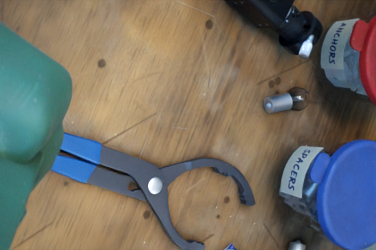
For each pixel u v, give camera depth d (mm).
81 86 533
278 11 587
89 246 549
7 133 70
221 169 605
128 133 560
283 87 649
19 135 71
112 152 543
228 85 612
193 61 589
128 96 557
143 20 559
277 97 628
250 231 641
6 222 63
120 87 552
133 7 552
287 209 665
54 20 516
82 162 530
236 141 623
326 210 584
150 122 571
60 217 533
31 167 73
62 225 534
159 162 579
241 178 618
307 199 628
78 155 526
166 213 576
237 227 632
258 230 647
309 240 685
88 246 548
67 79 79
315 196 637
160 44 569
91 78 537
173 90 580
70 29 524
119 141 556
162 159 580
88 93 537
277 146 651
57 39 519
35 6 507
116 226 561
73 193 537
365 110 714
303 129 668
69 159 522
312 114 673
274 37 637
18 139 71
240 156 627
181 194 594
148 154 572
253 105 630
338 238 595
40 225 524
